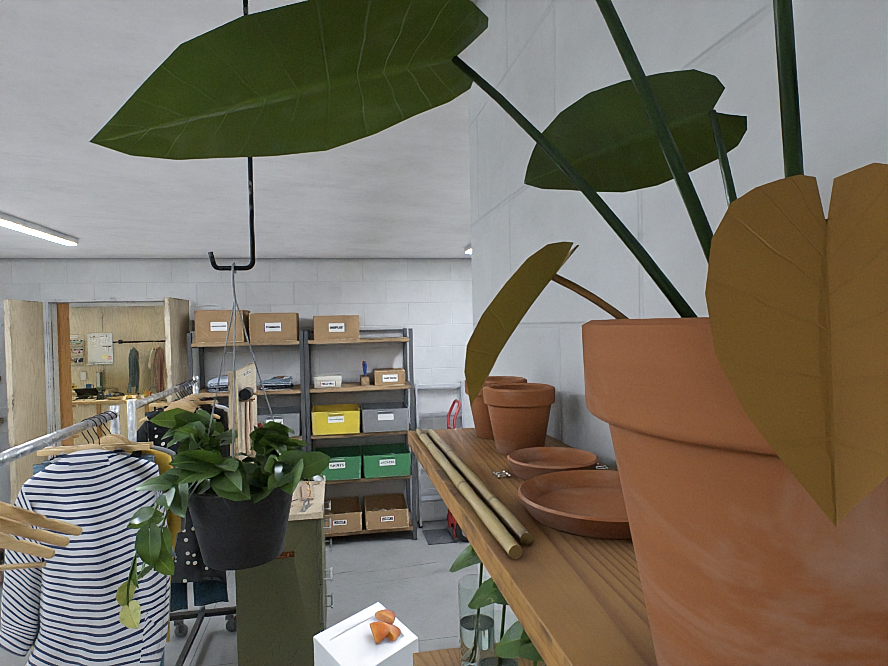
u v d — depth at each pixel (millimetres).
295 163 2181
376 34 223
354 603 3866
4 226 3347
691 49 460
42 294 4828
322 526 3134
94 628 1962
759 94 388
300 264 5202
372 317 5327
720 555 178
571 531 414
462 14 229
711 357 162
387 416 4890
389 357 5362
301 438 4792
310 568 2943
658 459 191
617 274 589
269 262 5153
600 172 333
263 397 5165
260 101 230
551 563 368
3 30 1179
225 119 232
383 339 4900
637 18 539
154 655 2012
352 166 2238
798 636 166
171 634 3521
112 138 215
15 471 4254
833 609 160
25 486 1922
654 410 179
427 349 5426
